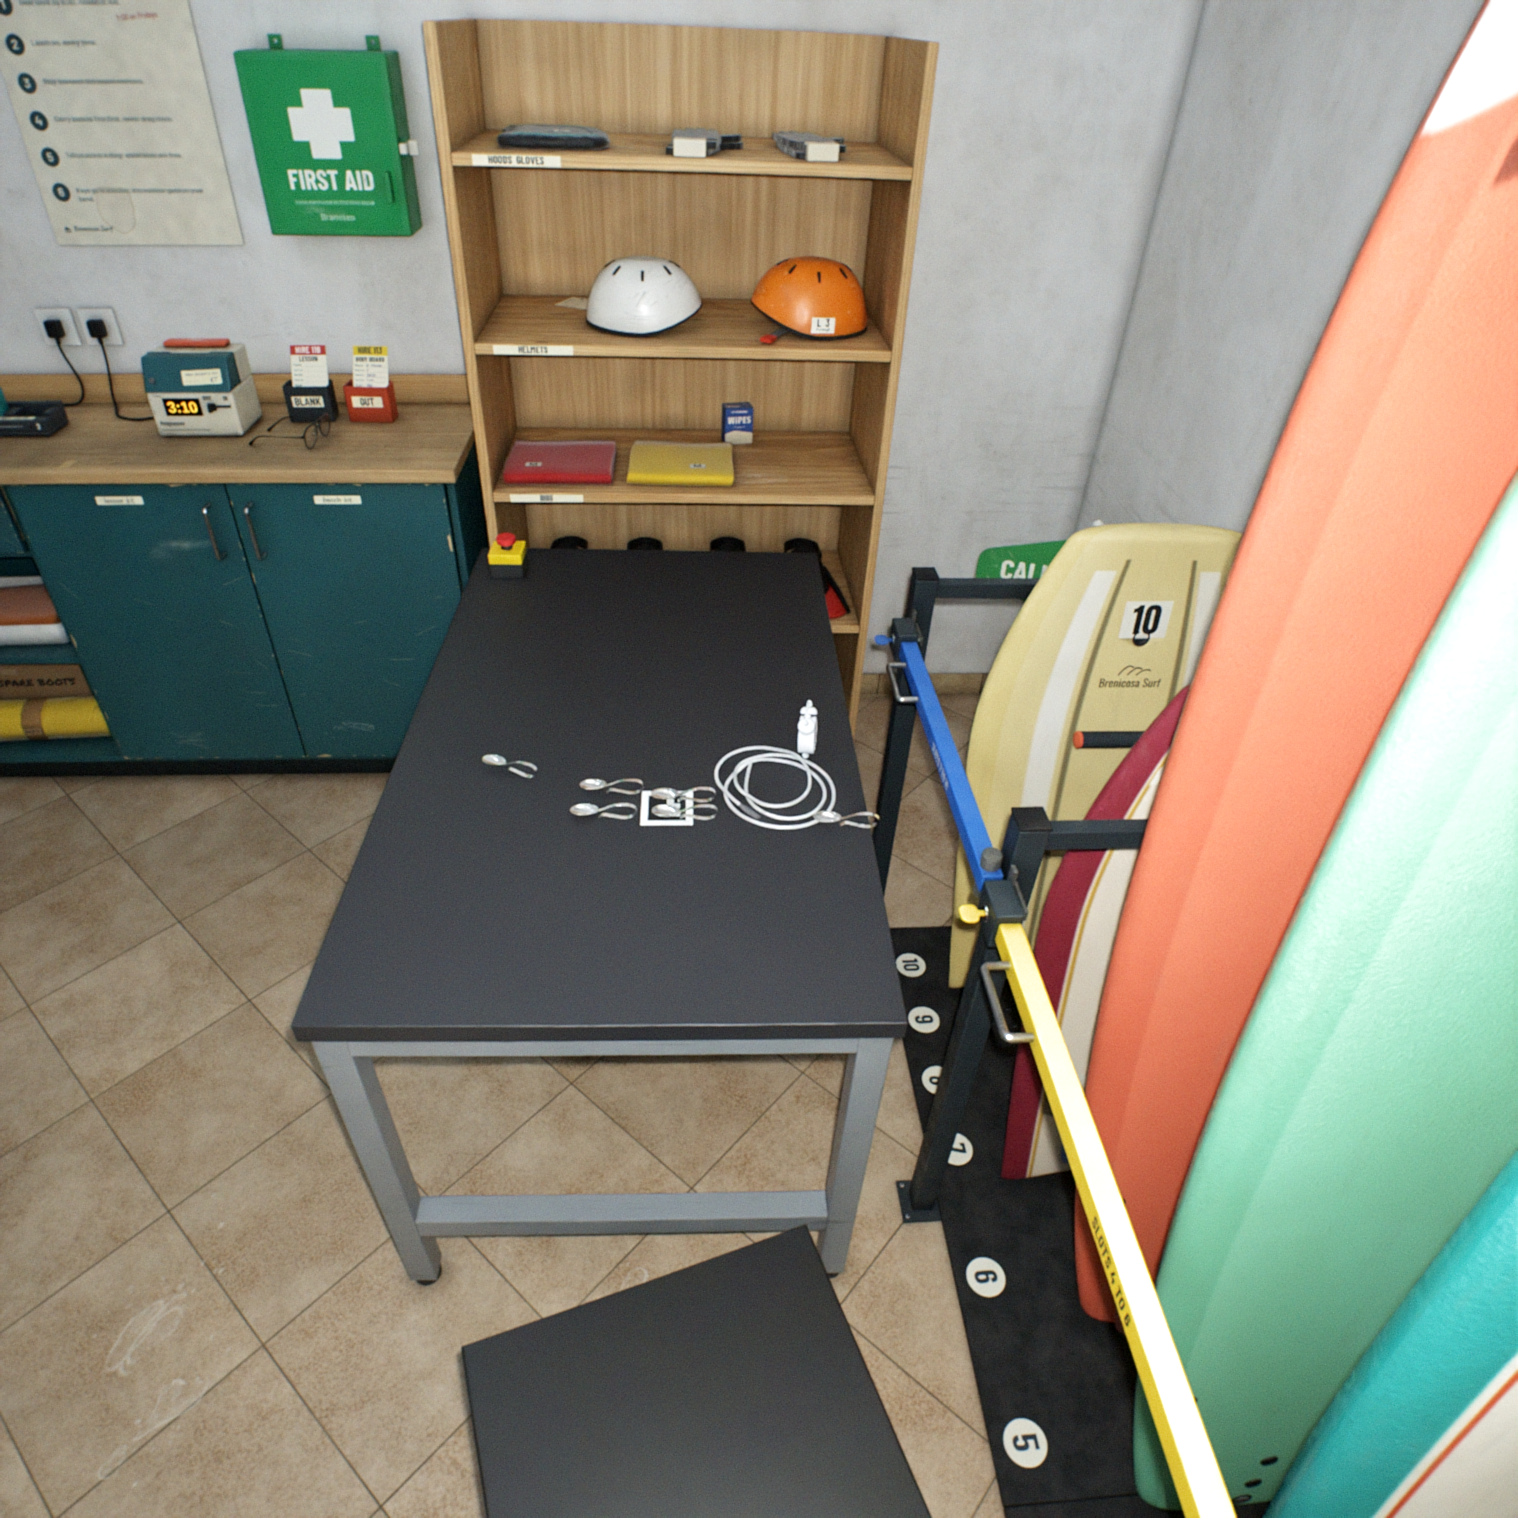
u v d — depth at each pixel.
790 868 1.409
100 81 1.959
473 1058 1.975
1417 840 0.714
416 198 2.129
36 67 1.933
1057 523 2.759
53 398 2.333
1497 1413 0.675
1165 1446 0.754
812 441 2.472
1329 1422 0.768
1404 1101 0.876
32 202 2.086
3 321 2.230
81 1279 1.593
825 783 1.564
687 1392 1.063
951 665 3.034
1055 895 1.431
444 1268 1.644
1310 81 1.678
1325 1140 0.904
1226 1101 0.915
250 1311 1.571
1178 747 0.996
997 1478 1.426
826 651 1.879
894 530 2.738
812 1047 1.243
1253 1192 0.955
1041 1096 1.642
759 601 2.023
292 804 2.556
